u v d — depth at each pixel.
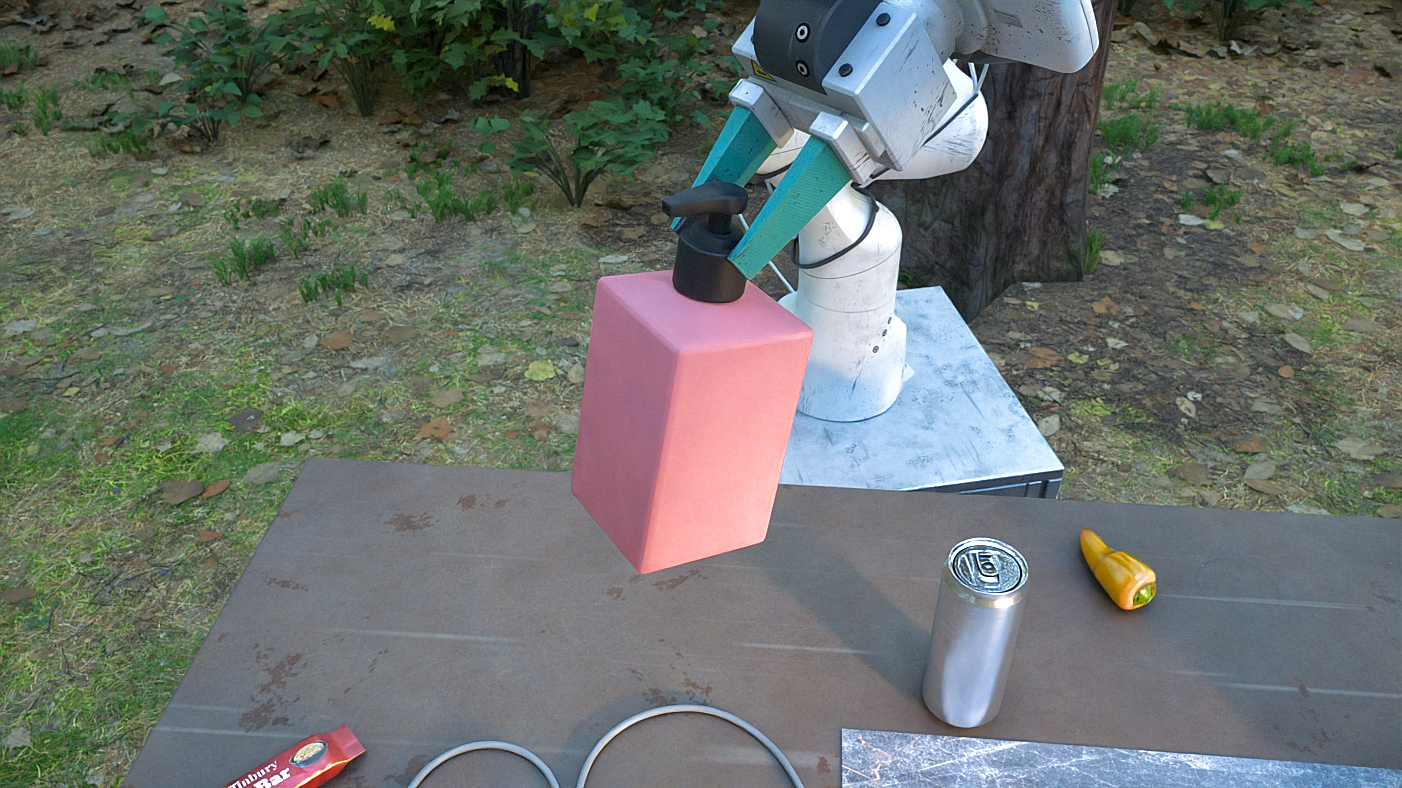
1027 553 0.976
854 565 0.965
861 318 1.247
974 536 0.993
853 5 0.481
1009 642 0.776
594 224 3.189
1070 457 2.404
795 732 0.831
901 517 1.012
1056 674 0.873
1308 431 2.477
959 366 1.401
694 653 0.889
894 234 1.215
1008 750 0.817
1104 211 3.275
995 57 0.641
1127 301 2.894
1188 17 4.501
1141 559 0.970
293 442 2.446
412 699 0.855
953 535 0.994
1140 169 3.492
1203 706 0.849
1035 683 0.866
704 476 0.536
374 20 3.558
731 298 0.519
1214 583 0.948
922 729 0.833
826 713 0.844
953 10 0.507
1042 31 0.483
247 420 2.510
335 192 3.341
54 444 2.443
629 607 0.927
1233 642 0.898
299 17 3.795
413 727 0.835
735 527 0.569
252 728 0.834
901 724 0.836
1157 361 2.682
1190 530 0.999
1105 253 3.083
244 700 0.854
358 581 0.951
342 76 3.700
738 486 0.554
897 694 0.858
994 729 0.833
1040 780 0.798
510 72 3.862
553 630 0.908
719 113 3.571
